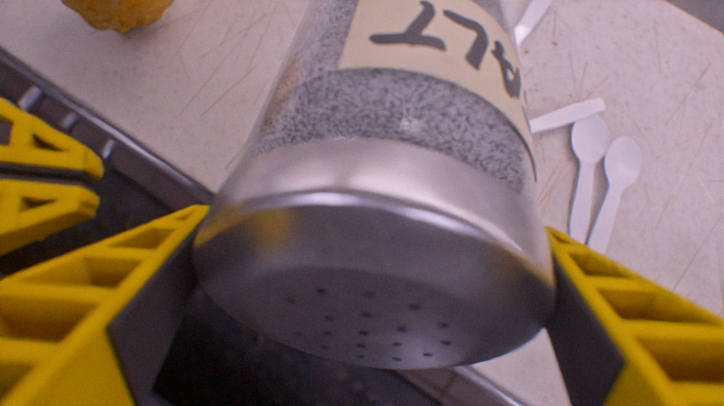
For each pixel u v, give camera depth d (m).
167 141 0.225
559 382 0.203
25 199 0.077
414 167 0.062
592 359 0.066
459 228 0.060
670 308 0.073
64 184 0.079
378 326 0.080
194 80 0.233
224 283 0.080
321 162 0.063
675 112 0.236
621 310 0.077
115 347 0.062
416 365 0.096
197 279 0.090
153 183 1.158
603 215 0.217
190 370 1.046
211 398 1.048
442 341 0.084
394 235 0.061
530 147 0.089
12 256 1.095
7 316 0.067
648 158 0.229
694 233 0.221
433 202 0.059
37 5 0.241
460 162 0.065
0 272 1.085
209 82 0.233
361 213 0.059
